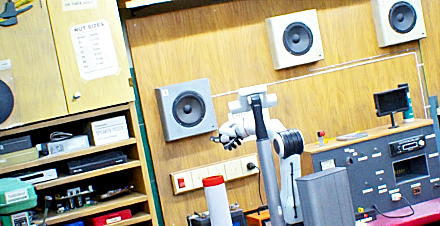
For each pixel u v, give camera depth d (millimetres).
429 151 5335
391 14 5600
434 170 5347
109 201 4851
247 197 5383
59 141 4748
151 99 5187
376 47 5651
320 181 4045
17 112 4583
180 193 5249
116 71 4744
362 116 5624
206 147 5297
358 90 5614
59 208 4822
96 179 5097
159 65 5200
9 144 4656
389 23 5599
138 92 5177
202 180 4831
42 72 4621
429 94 5777
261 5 5400
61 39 4651
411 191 5299
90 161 4776
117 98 4748
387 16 5593
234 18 5345
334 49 5558
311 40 5431
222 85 5325
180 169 5247
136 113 4804
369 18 5633
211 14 5299
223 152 5331
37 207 4899
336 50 5562
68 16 4661
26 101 4597
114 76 4742
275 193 4087
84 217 4868
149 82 5182
